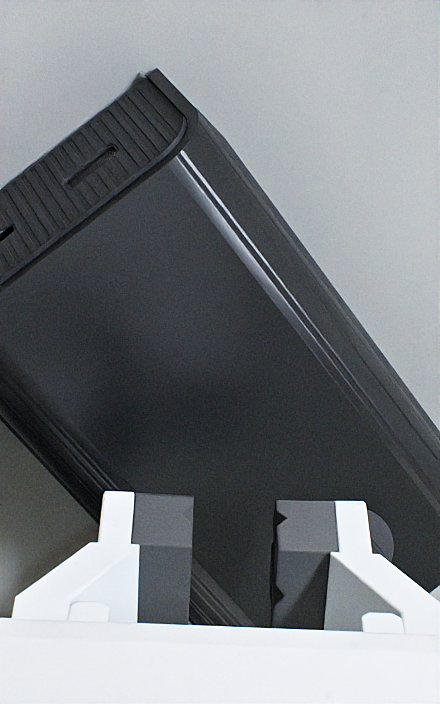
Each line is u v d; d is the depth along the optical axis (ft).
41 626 0.815
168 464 1.028
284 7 1.040
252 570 1.082
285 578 0.936
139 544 0.925
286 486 1.063
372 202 1.118
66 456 1.009
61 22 1.000
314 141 1.086
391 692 0.784
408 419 1.082
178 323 0.989
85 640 0.804
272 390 1.029
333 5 1.050
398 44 1.075
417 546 1.116
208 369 1.008
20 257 0.961
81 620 0.859
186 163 0.948
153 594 0.940
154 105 0.997
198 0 1.021
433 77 1.093
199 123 0.957
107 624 0.820
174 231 0.963
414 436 1.085
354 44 1.065
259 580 1.087
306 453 1.057
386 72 1.081
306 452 1.056
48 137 1.028
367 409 1.058
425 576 1.129
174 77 1.037
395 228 1.132
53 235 0.958
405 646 0.814
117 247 0.956
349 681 0.789
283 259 1.001
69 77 1.016
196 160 0.952
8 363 0.966
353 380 1.046
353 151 1.097
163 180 0.947
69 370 0.980
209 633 0.816
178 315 0.987
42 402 0.984
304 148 1.086
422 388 1.195
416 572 1.125
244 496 1.056
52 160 1.019
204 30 1.030
